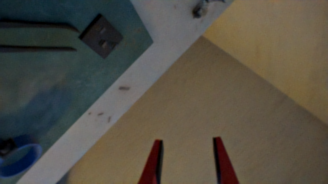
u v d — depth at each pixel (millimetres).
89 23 364
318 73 847
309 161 1037
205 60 1319
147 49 483
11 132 392
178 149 1217
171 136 1247
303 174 1029
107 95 491
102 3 357
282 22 795
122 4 380
